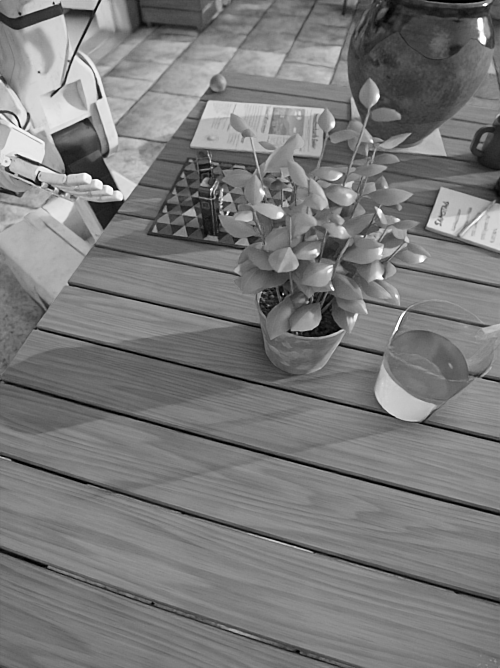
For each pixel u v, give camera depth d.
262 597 0.434
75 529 0.471
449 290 0.692
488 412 0.562
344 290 0.404
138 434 0.539
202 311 0.661
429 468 0.517
